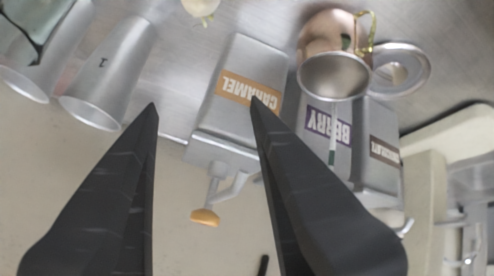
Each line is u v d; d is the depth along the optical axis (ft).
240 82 0.944
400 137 1.490
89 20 1.013
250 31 1.037
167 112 1.637
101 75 0.874
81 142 1.466
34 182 1.258
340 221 0.175
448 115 1.135
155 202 1.529
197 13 0.817
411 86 1.011
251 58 1.006
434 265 1.044
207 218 0.897
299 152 0.230
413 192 1.336
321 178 0.208
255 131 0.305
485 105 0.882
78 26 0.938
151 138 0.282
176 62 1.380
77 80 0.840
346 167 0.998
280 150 0.232
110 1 0.976
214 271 1.504
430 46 0.788
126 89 0.979
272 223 0.284
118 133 1.581
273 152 0.237
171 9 0.991
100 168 0.209
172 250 1.463
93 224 0.168
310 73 0.956
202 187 1.671
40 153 1.330
